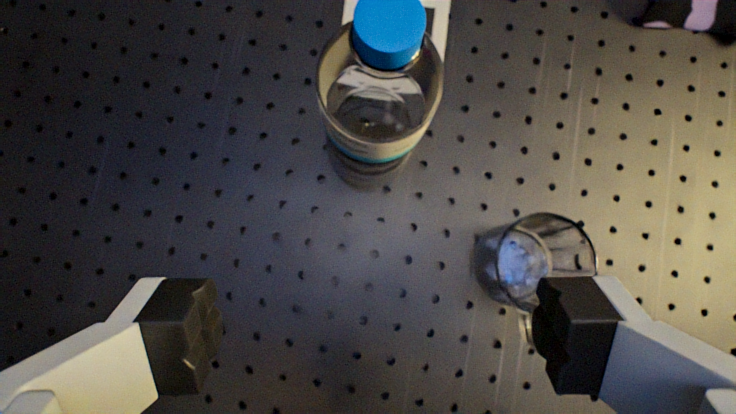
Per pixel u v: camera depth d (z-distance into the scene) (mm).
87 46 378
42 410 64
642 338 79
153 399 90
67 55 377
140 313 86
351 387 356
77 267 355
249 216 361
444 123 371
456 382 345
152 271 355
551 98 374
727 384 68
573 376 88
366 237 359
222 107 372
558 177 365
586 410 343
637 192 364
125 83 374
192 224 360
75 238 358
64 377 74
